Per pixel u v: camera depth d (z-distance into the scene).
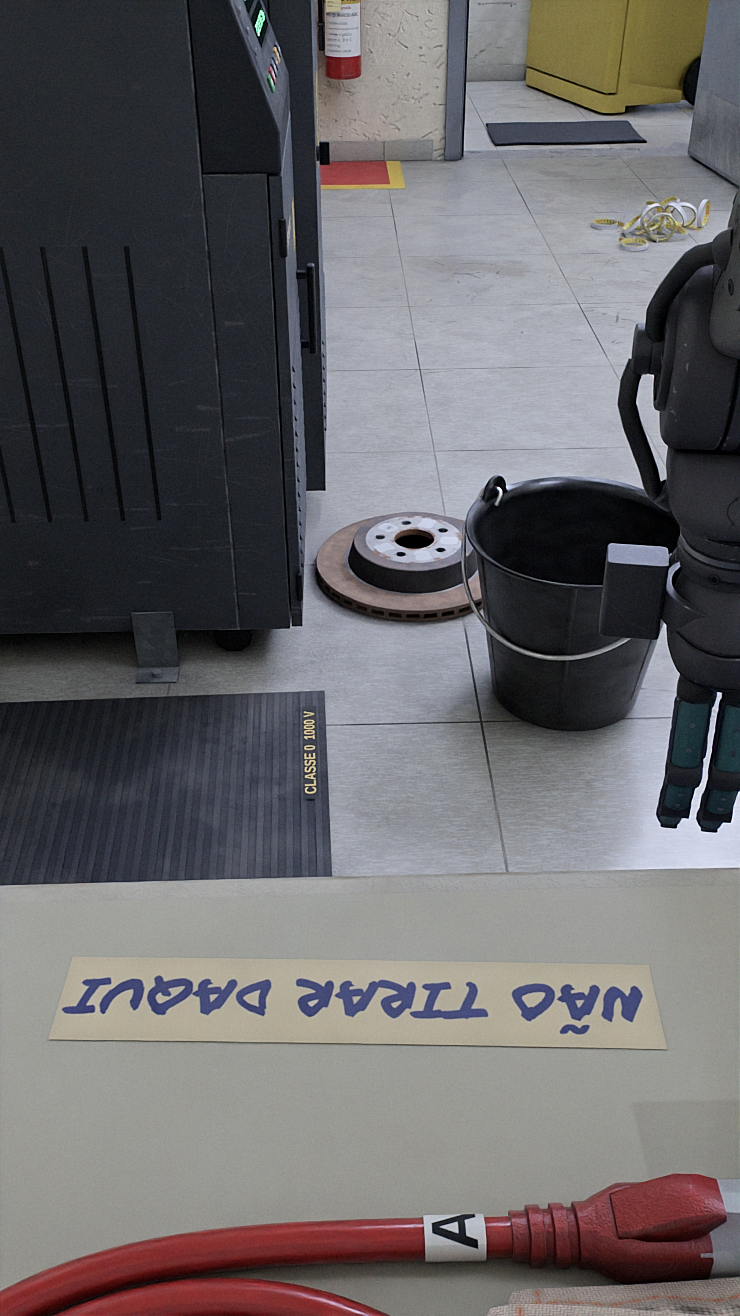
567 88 5.442
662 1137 0.197
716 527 0.379
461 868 1.440
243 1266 0.177
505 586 1.542
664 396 0.365
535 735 1.652
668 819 0.455
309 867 1.437
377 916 0.237
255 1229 0.178
